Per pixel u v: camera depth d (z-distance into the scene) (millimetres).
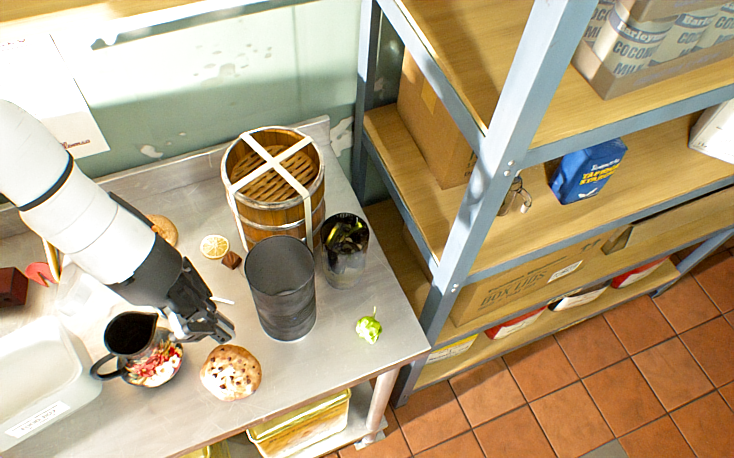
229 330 690
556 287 1425
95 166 1033
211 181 1135
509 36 786
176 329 606
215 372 921
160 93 955
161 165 1051
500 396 1840
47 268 1007
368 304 1023
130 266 566
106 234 545
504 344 1762
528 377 1879
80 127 944
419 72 1013
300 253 887
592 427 1809
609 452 1773
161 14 837
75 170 523
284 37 964
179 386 929
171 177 1087
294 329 930
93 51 841
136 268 570
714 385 1909
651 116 761
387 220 1492
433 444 1752
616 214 1085
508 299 1354
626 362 1928
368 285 1042
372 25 992
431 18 794
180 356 905
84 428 887
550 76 577
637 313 2023
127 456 870
